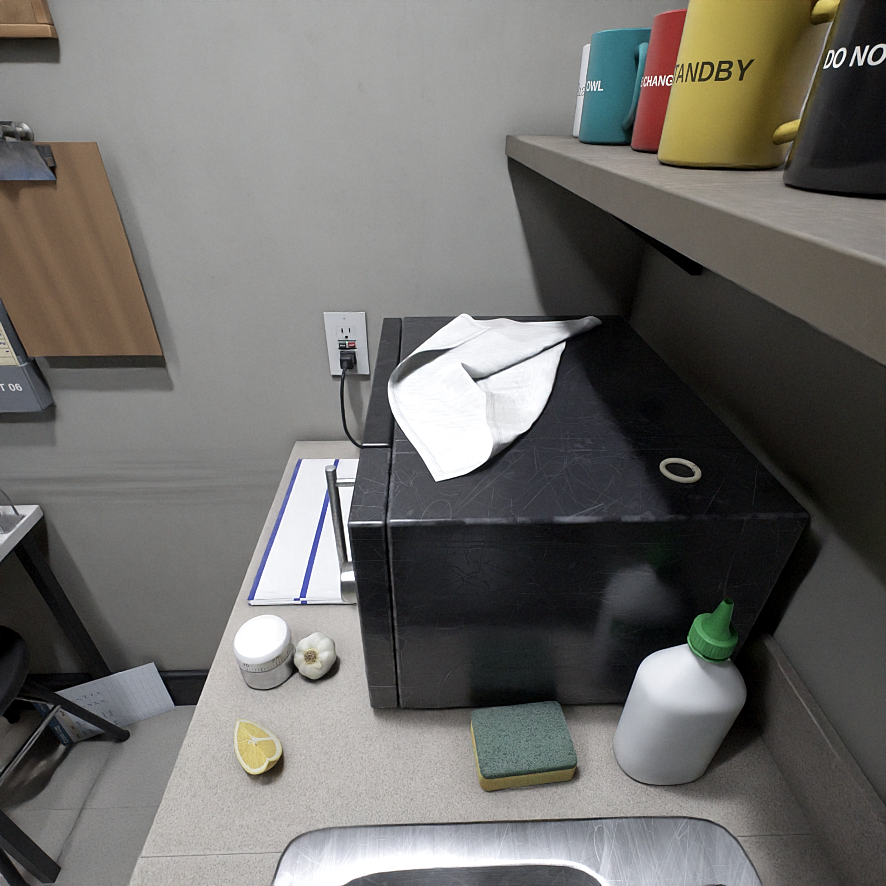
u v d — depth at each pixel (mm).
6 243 781
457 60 700
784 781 506
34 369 914
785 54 293
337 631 649
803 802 481
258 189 779
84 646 1263
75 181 739
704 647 411
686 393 590
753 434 571
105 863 1182
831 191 237
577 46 696
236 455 1042
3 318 872
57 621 1302
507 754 496
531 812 483
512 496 433
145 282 849
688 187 260
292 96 717
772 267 180
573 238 831
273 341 912
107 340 870
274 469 1064
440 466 466
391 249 832
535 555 430
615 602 466
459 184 783
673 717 437
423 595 453
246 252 828
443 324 774
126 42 679
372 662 506
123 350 881
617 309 899
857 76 217
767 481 451
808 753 474
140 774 1339
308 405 984
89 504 1100
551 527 413
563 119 741
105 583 1232
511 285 870
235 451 1037
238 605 683
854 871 424
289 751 529
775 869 448
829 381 462
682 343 725
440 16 674
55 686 1423
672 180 284
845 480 446
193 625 1326
